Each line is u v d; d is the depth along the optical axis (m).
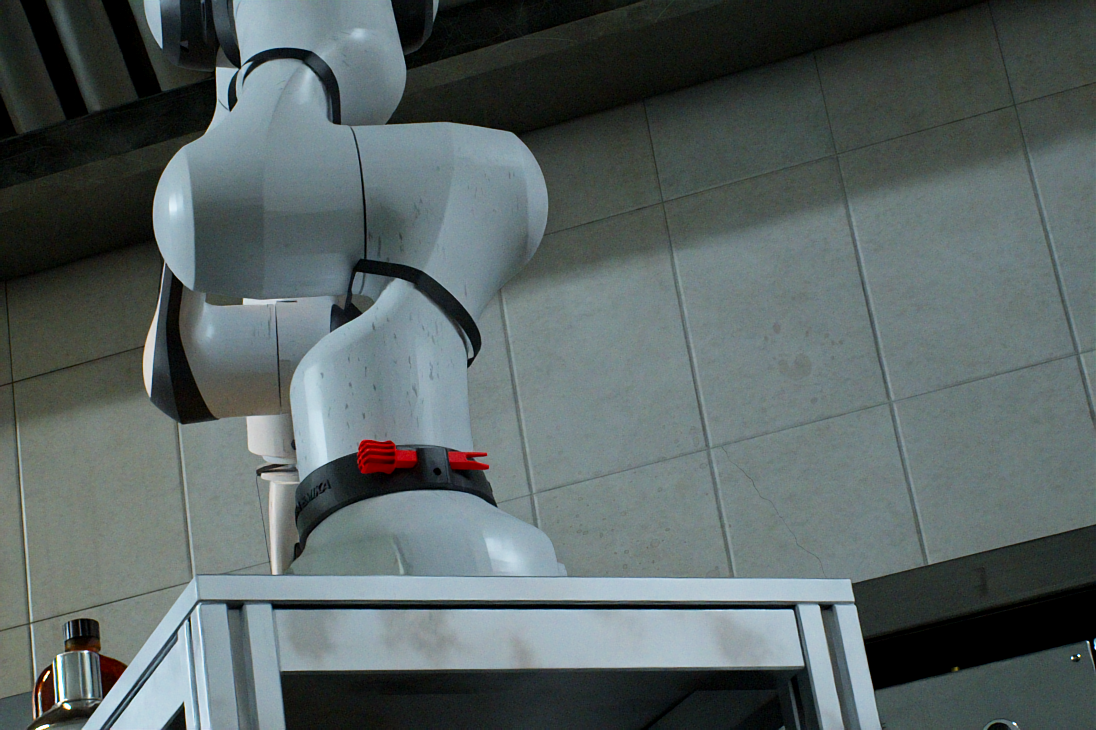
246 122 1.702
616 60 2.910
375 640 1.378
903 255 2.840
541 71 2.907
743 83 2.973
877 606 1.902
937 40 2.923
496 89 2.927
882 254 2.848
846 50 2.951
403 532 1.503
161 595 2.946
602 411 2.874
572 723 1.633
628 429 2.858
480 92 2.927
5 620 2.991
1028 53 2.886
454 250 1.673
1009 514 2.702
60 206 3.012
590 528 2.828
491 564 1.497
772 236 2.893
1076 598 1.886
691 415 2.843
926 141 2.882
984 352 2.774
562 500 2.849
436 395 1.628
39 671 2.955
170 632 1.388
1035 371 2.750
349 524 1.561
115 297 3.108
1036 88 2.868
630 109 3.002
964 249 2.823
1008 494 2.710
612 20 2.834
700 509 2.800
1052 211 2.810
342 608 1.386
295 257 1.676
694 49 2.915
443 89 2.910
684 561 2.784
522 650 1.410
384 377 1.619
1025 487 2.707
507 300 2.958
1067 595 1.878
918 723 1.863
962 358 2.778
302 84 1.728
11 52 2.950
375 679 1.380
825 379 2.814
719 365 2.855
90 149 2.942
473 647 1.399
